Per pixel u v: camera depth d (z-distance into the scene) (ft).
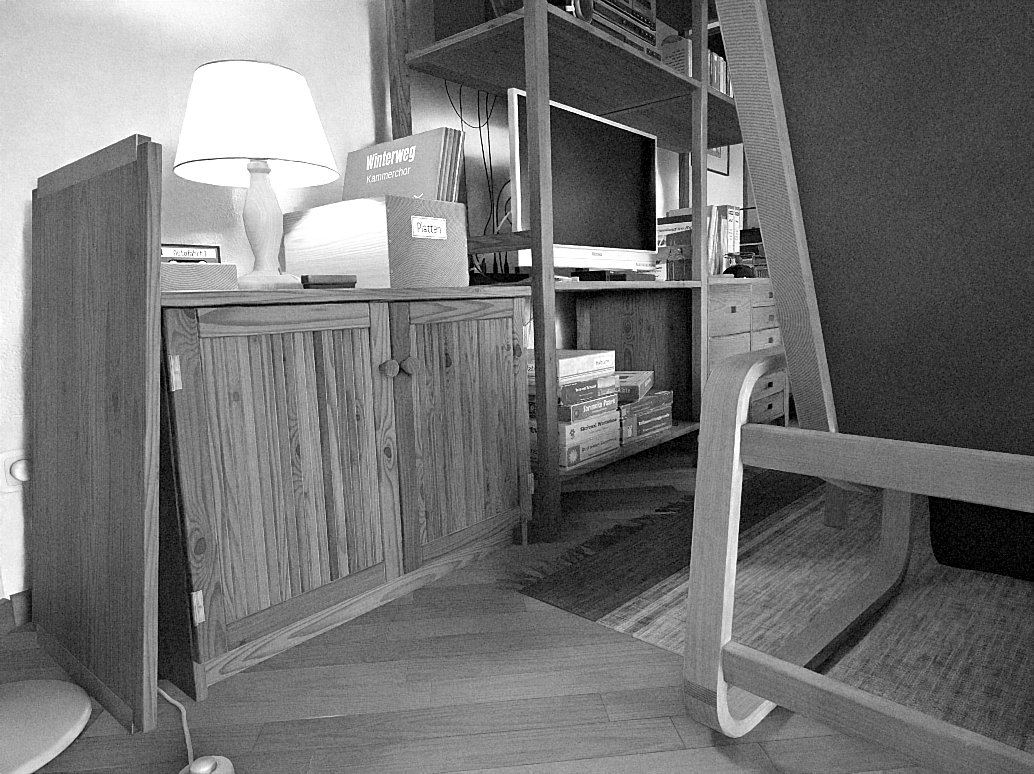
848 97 2.141
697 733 2.969
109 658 3.250
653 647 3.704
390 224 4.015
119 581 3.156
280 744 2.990
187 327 3.127
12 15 4.064
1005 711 3.019
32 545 4.016
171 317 3.069
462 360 4.567
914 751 2.209
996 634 3.683
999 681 3.248
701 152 7.006
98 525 3.319
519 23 5.116
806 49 2.149
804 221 2.445
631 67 6.198
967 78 1.915
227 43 5.081
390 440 4.103
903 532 4.353
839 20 2.049
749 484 6.701
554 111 5.782
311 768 2.828
